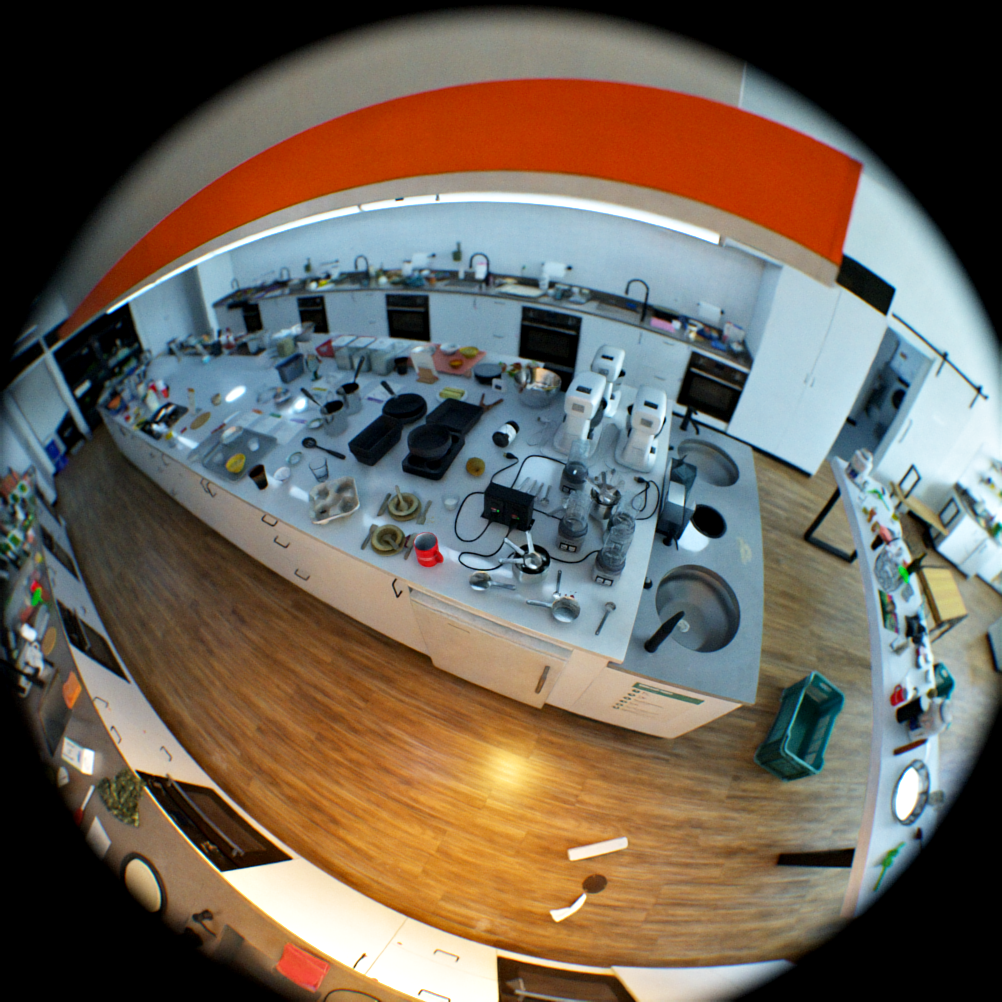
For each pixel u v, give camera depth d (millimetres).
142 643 1803
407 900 1136
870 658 1933
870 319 1734
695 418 3528
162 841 518
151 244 554
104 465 3142
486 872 1297
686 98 176
